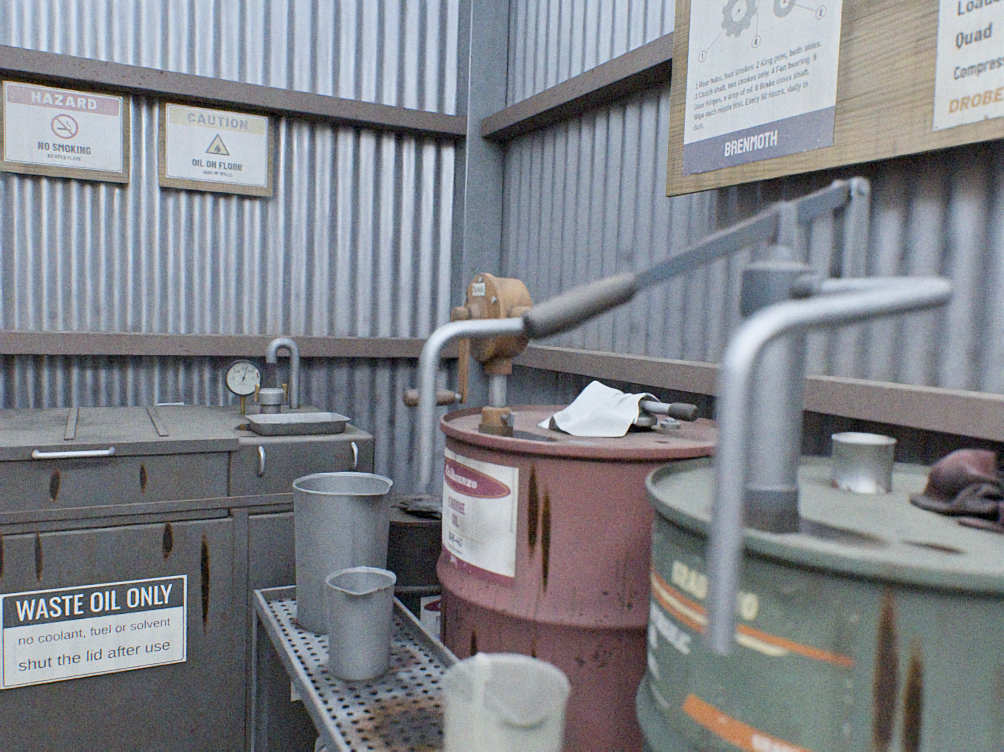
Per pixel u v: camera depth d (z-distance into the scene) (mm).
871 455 1069
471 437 1373
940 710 716
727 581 568
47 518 1681
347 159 2734
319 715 1122
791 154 1547
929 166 1426
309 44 2641
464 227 2836
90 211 2410
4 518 1645
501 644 1359
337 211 2745
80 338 2324
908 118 1325
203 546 1831
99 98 2350
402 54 2798
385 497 1465
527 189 2761
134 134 2435
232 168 2531
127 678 1781
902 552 801
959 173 1369
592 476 1288
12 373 2341
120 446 1728
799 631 767
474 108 2814
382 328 2847
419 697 1220
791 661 774
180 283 2527
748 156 1648
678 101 1846
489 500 1362
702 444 1329
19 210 2319
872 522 913
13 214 2309
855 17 1417
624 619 1300
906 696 723
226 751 1893
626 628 1299
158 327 2508
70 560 1710
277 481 1894
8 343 2244
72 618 1713
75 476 1701
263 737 1622
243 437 1890
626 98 2227
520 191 2778
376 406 2866
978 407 1239
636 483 1294
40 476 1672
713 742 844
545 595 1317
